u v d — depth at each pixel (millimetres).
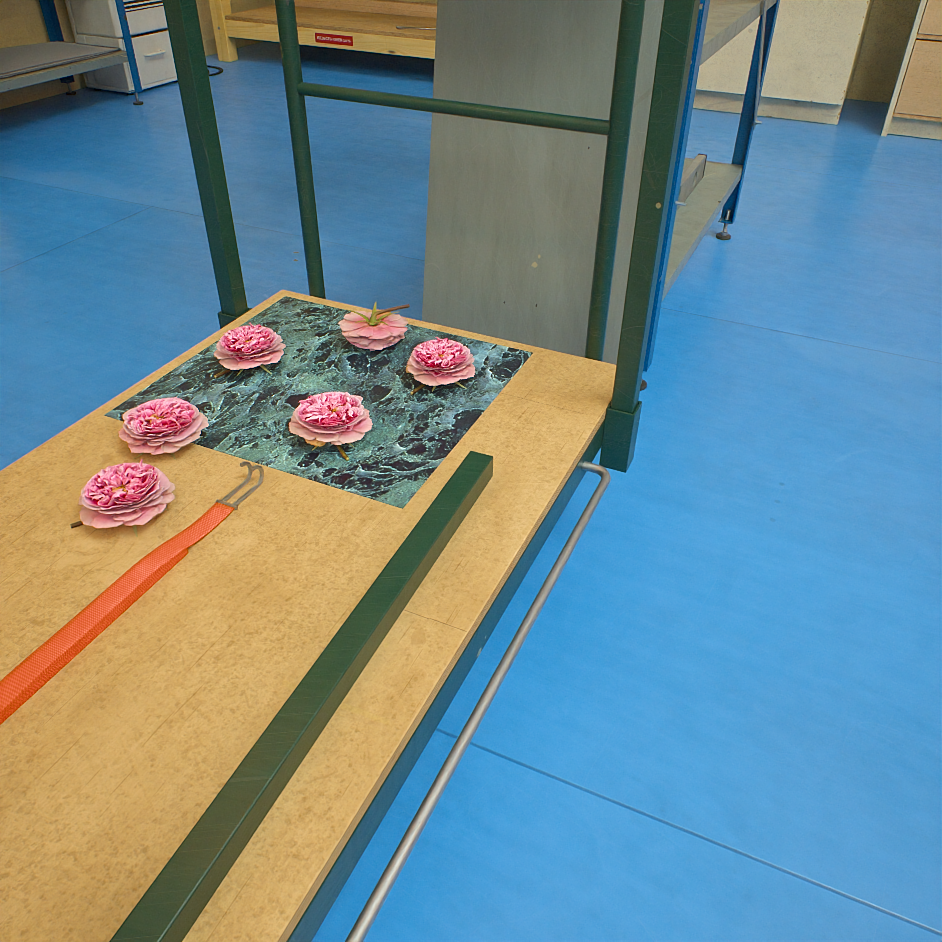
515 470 970
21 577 816
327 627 769
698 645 1063
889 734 959
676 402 1539
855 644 1068
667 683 1013
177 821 613
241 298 1281
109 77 3381
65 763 650
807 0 2959
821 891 811
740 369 1643
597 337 1168
